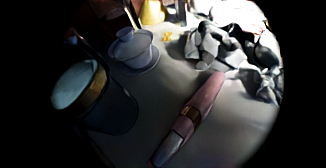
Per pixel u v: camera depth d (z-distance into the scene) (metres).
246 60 0.201
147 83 0.219
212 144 0.134
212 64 0.198
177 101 0.182
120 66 0.236
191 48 0.179
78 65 0.120
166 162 0.120
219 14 0.256
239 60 0.193
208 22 0.219
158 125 0.165
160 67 0.239
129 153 0.147
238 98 0.162
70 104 0.083
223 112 0.155
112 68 0.274
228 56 0.182
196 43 0.200
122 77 0.246
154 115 0.176
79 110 0.087
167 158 0.121
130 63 0.200
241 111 0.149
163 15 0.362
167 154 0.121
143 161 0.138
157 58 0.225
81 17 0.267
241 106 0.154
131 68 0.224
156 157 0.121
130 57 0.174
